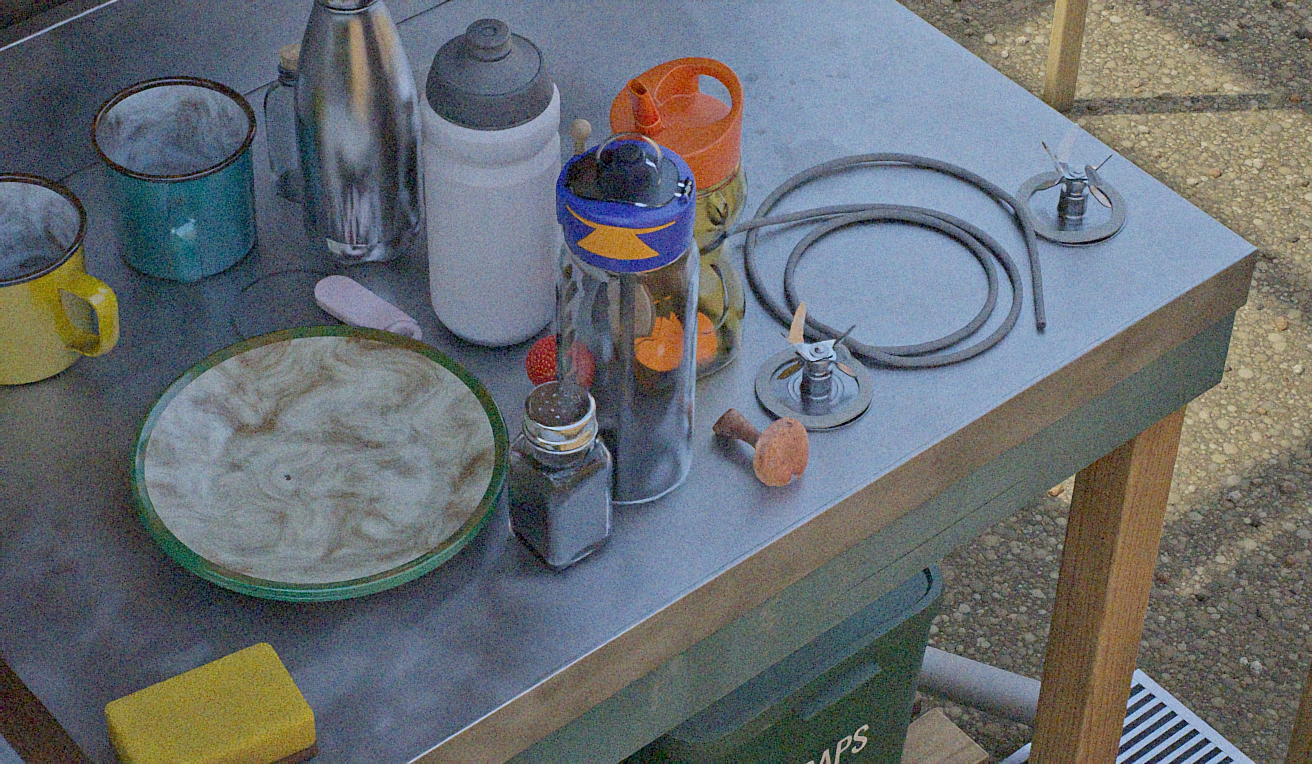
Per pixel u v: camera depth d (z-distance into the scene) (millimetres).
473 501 1559
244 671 1463
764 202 1758
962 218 1759
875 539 1652
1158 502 1900
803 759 2022
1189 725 2633
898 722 2089
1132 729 2631
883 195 1774
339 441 1610
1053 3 3395
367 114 1636
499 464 1575
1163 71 3307
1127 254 1738
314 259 1727
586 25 1890
